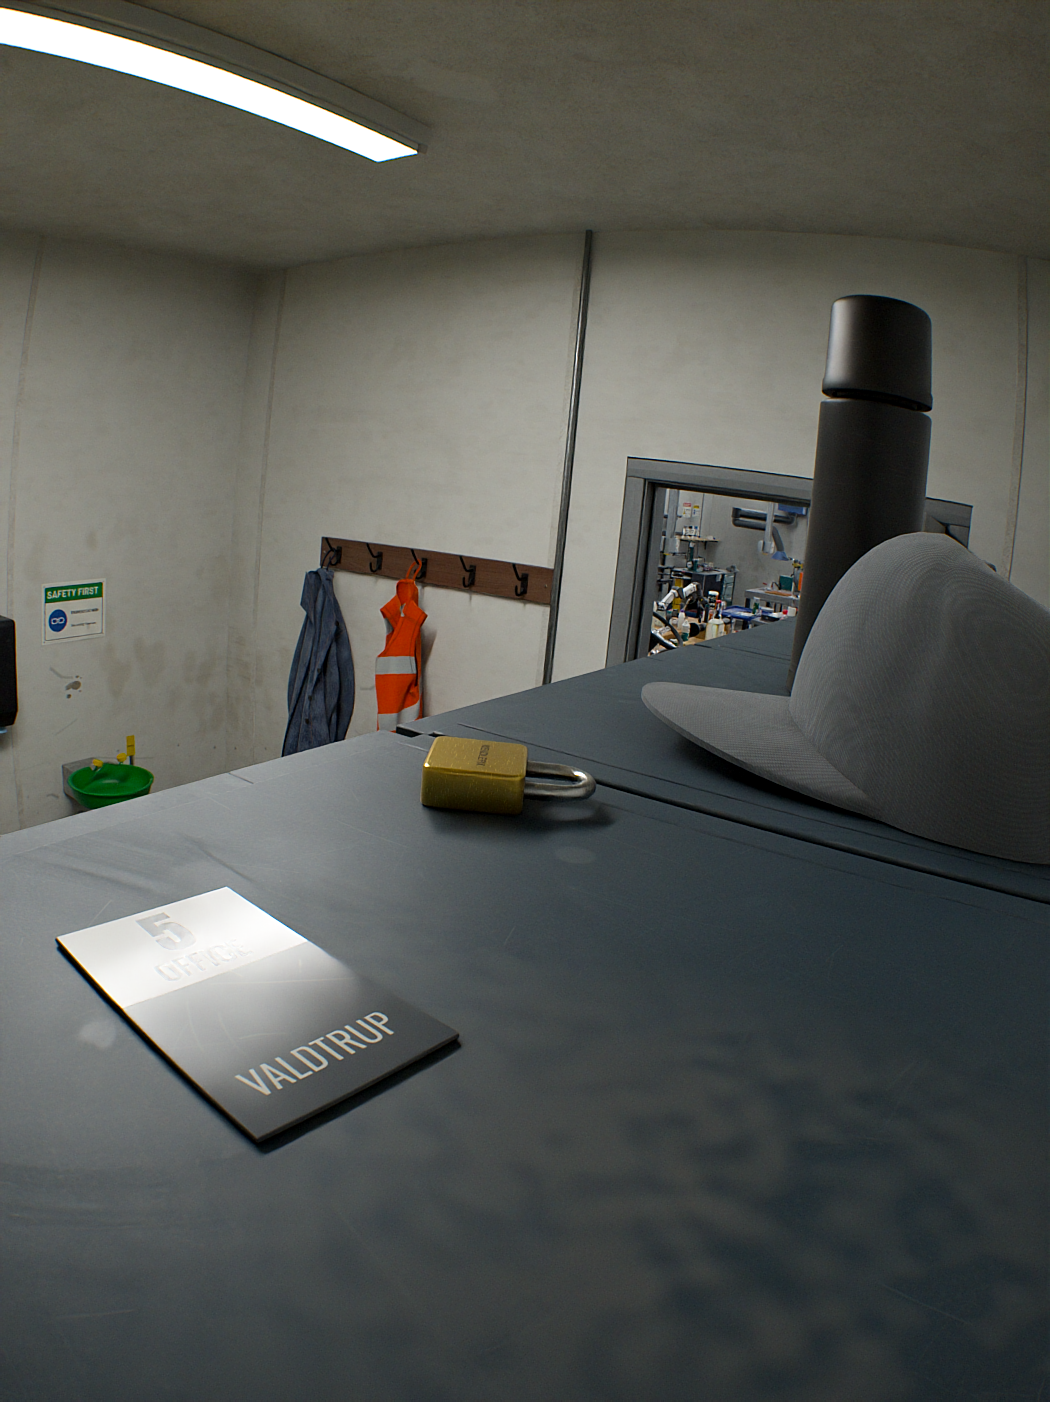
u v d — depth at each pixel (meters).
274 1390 0.083
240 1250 0.109
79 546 2.587
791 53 0.980
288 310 2.839
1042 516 1.691
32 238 2.089
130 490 2.709
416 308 2.542
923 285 1.737
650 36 1.014
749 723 0.381
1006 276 1.613
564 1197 0.131
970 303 1.682
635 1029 0.184
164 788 3.113
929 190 1.384
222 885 0.230
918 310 0.456
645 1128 0.150
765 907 0.248
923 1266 0.109
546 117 1.401
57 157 1.487
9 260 2.051
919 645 0.318
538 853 0.276
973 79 0.882
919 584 0.327
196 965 0.185
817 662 0.363
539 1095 0.159
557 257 2.255
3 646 2.293
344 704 2.915
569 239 2.224
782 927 0.236
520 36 1.062
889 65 0.930
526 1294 0.108
